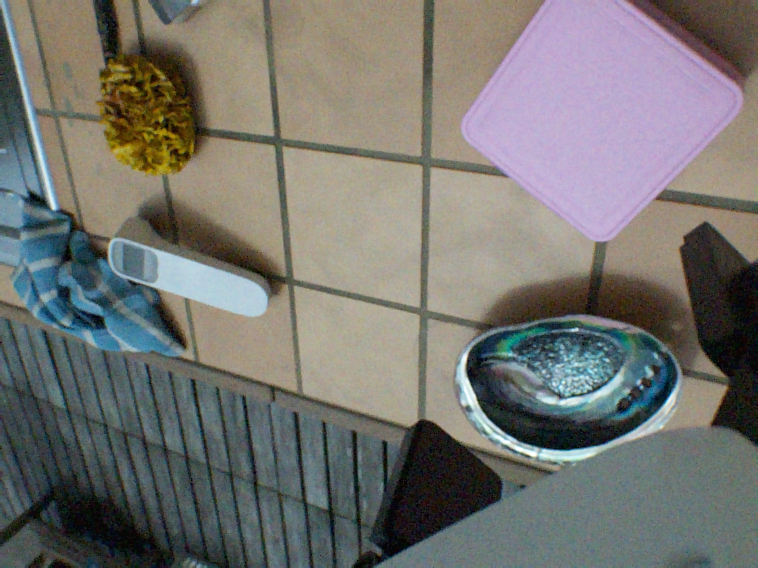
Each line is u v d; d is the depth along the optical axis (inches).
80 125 21.27
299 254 19.52
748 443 2.83
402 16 15.07
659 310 15.41
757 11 12.07
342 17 15.72
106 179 21.83
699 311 4.31
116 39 18.87
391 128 16.43
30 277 24.77
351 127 16.91
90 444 102.40
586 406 17.16
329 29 16.00
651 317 15.57
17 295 27.34
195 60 18.16
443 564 3.75
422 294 18.27
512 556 3.29
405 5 14.93
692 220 14.21
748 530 2.44
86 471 107.31
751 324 4.19
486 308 17.49
